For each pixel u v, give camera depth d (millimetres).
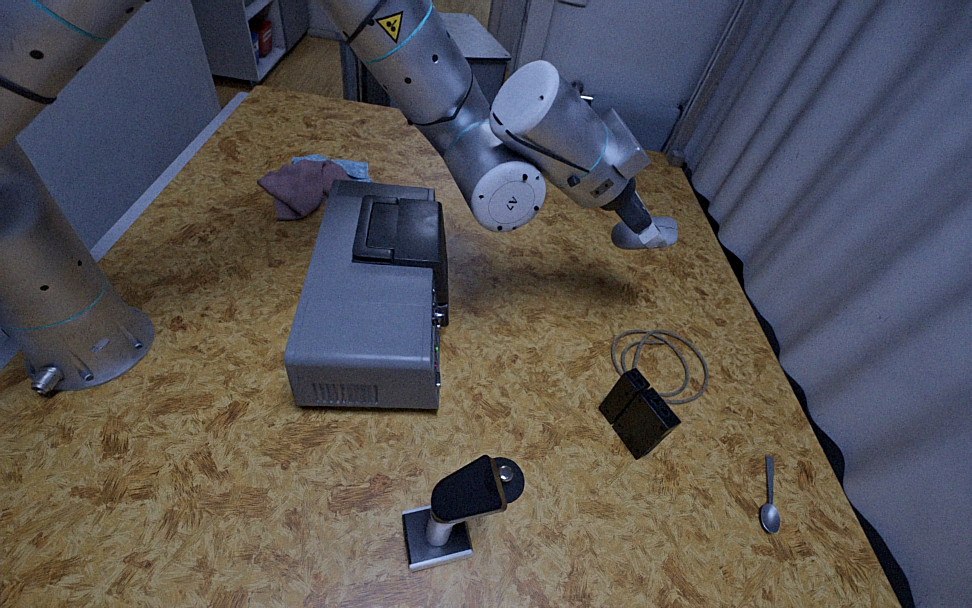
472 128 593
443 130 590
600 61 1370
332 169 1006
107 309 616
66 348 593
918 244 653
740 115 1121
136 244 827
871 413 710
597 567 583
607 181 577
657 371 816
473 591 544
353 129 1214
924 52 695
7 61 337
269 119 1183
